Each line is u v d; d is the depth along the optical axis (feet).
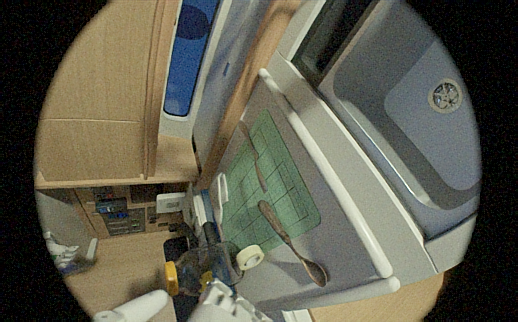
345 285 0.785
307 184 0.964
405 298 1.432
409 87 1.042
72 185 1.788
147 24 1.040
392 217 0.632
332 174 0.794
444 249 0.489
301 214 0.993
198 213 2.438
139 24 1.019
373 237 0.664
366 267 0.709
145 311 0.290
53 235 2.126
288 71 1.052
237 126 1.562
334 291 0.805
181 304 3.722
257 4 1.255
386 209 0.650
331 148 0.840
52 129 1.280
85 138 1.489
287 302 1.049
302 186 0.981
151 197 3.214
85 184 1.854
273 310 1.233
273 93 1.077
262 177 1.186
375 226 0.683
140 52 1.154
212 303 0.261
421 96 0.991
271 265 1.241
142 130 1.734
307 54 1.052
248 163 1.436
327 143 0.857
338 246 0.819
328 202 0.861
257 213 1.350
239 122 1.495
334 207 0.835
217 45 1.884
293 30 1.001
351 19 0.942
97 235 3.698
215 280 0.407
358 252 0.739
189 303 3.776
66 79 1.063
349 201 0.732
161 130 2.637
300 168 1.001
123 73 1.217
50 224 2.012
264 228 1.282
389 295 1.386
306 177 0.968
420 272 0.545
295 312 1.065
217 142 1.657
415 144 1.035
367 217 0.710
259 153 1.306
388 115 1.157
